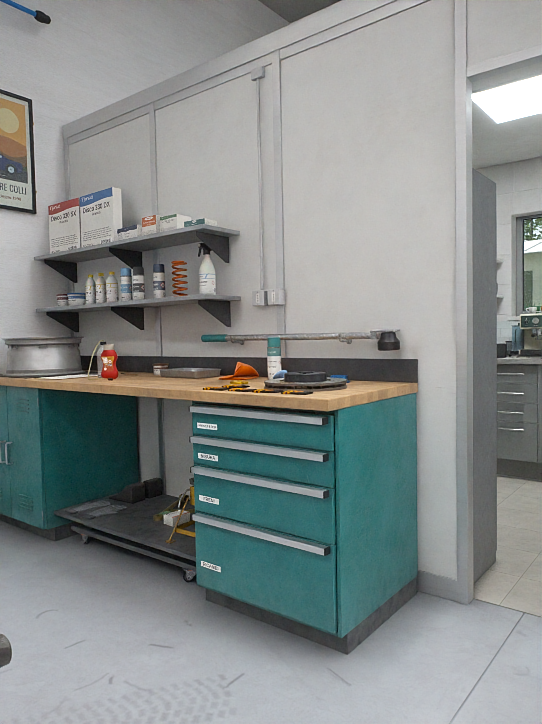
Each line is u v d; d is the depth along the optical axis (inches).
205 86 120.03
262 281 111.90
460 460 89.50
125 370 140.55
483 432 99.76
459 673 72.01
